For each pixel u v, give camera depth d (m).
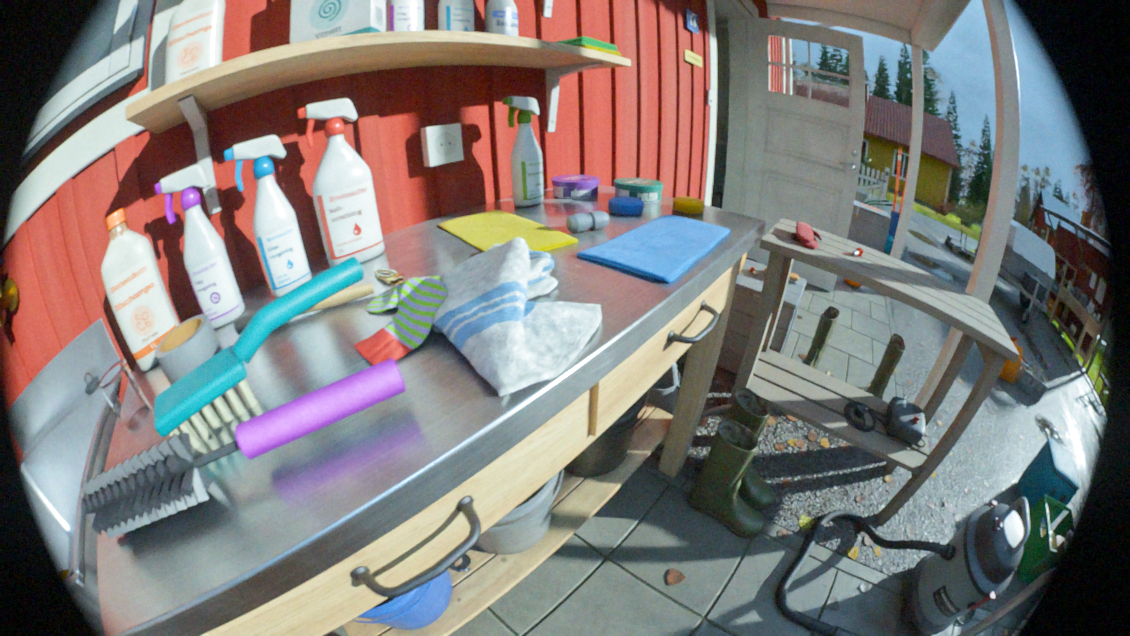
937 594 0.324
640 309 0.376
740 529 0.889
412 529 0.266
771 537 0.866
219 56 0.241
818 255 0.751
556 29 0.764
